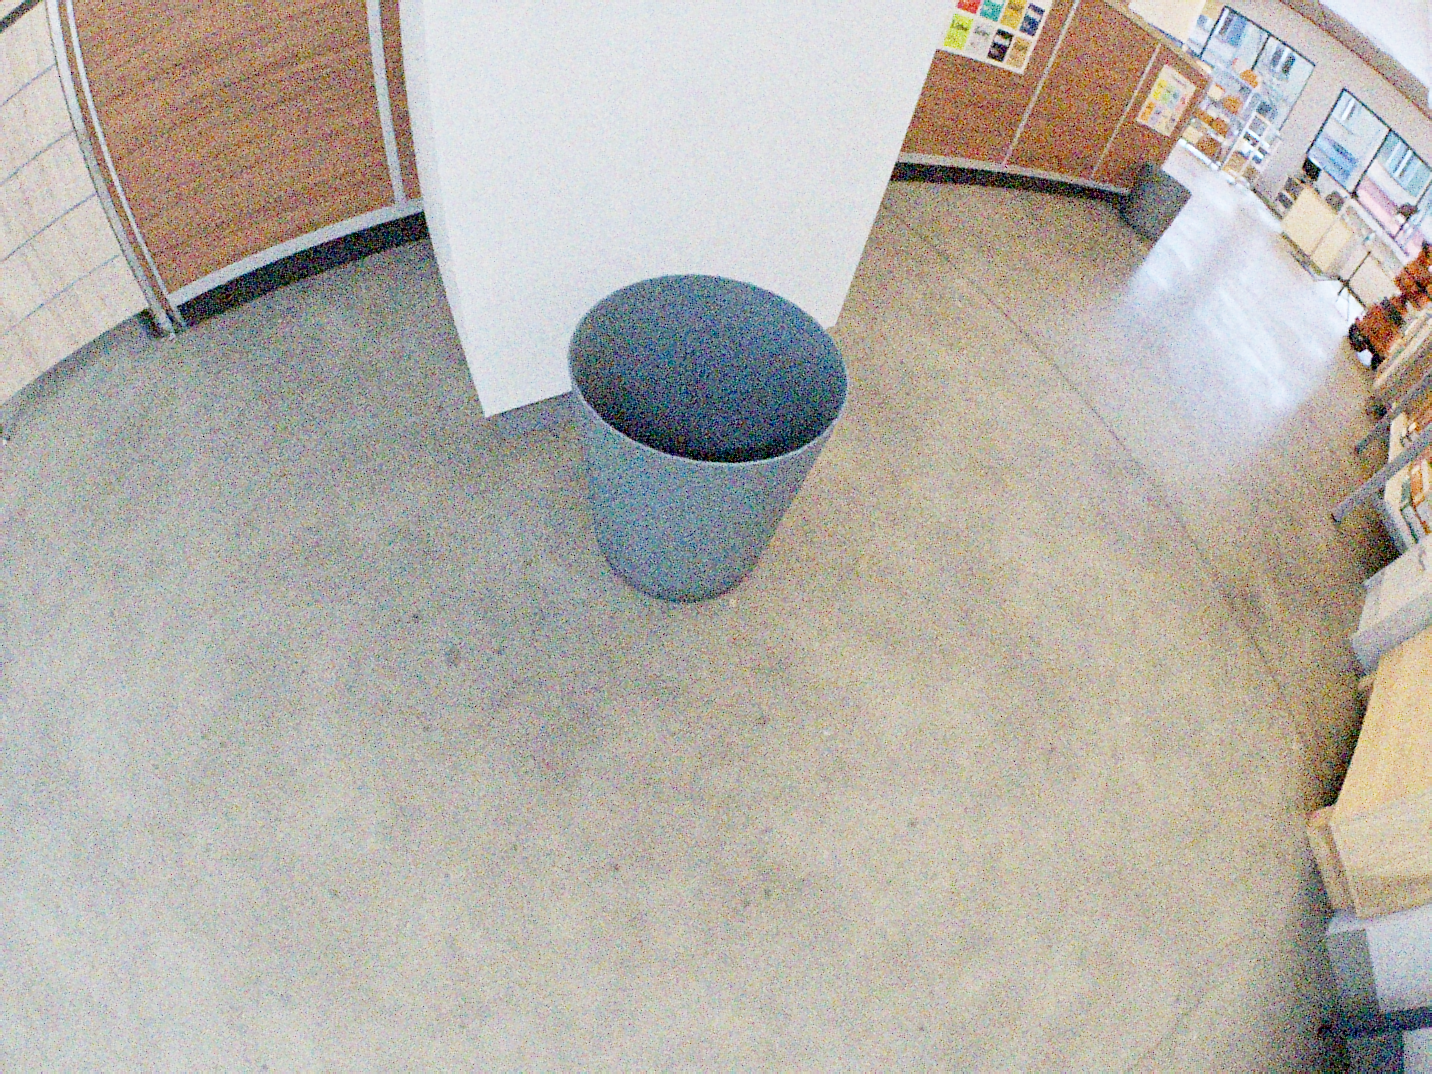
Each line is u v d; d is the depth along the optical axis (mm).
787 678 713
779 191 645
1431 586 680
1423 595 707
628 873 572
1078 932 580
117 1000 306
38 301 523
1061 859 632
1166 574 911
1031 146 1570
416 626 668
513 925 521
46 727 449
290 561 675
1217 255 2265
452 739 611
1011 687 750
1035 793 676
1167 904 602
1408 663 689
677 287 600
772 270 764
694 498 511
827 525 835
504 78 384
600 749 636
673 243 650
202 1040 335
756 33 439
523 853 563
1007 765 692
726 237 677
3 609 493
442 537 733
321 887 491
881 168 670
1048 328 1245
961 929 578
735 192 620
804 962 545
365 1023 423
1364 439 1507
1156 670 802
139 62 364
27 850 344
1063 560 879
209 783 510
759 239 703
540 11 340
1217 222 2869
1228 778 717
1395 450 1262
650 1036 481
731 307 627
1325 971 511
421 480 771
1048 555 879
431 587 697
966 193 1613
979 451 968
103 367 782
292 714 581
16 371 566
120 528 633
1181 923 586
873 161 654
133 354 806
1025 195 1758
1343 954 495
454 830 561
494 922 519
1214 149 5214
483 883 538
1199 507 1033
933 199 1518
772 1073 472
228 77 518
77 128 359
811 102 540
